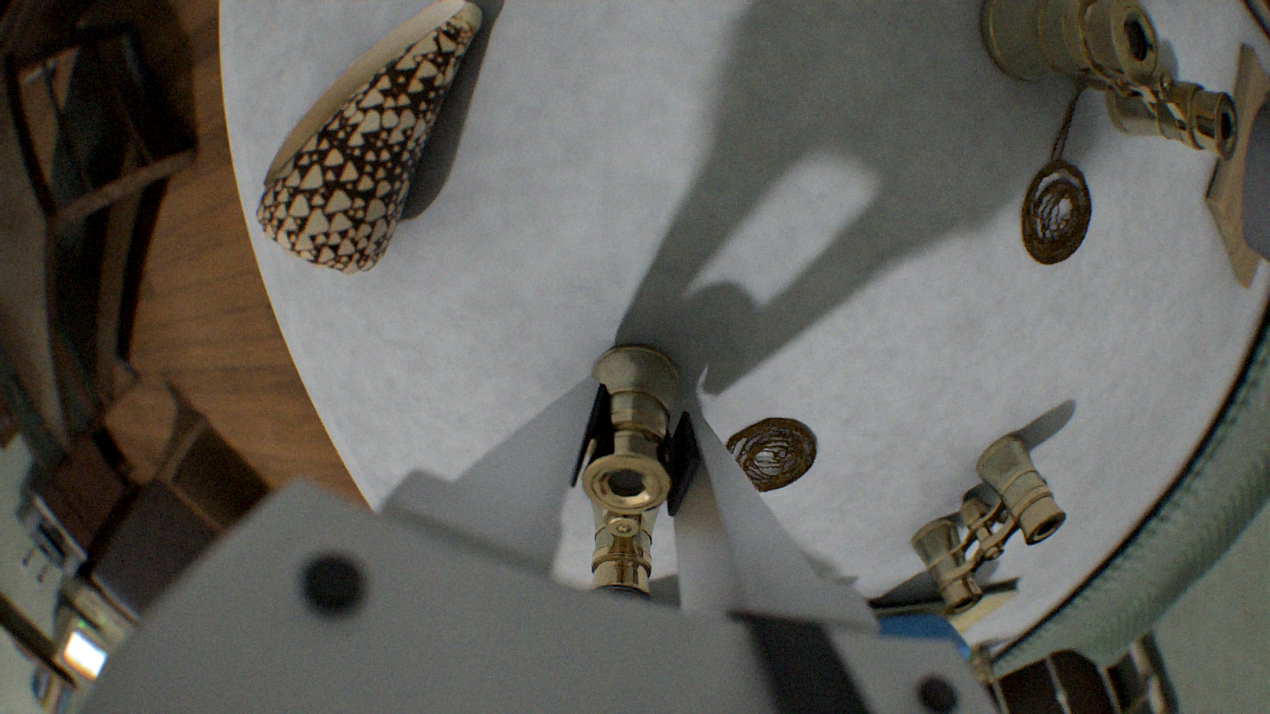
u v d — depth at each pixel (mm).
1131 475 208
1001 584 288
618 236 120
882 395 156
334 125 69
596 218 116
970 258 120
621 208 115
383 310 130
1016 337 139
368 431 165
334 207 76
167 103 385
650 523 176
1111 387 155
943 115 94
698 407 159
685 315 136
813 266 126
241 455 1078
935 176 106
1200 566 275
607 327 138
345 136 70
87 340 553
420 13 69
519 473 70
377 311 130
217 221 605
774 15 83
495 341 140
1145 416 169
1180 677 372
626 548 154
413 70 71
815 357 146
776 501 194
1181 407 166
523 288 129
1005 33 67
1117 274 117
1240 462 197
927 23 78
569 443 88
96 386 851
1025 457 162
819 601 60
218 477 1168
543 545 52
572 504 194
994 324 135
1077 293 125
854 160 106
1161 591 348
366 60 72
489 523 51
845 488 190
